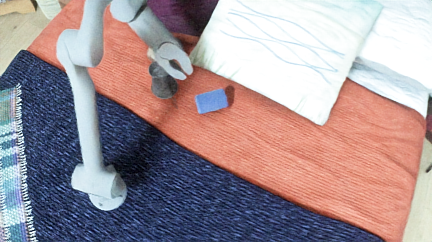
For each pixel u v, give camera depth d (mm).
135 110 980
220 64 955
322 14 889
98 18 563
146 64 1064
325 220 842
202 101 947
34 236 760
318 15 889
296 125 999
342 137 988
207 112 992
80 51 543
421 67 968
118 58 1073
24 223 766
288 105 986
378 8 917
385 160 949
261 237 816
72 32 553
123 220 811
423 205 1501
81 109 619
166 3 1036
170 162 897
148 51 1033
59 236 770
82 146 673
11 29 1888
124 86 1021
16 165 844
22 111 939
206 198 858
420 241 1406
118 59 1071
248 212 845
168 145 920
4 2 1817
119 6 720
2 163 843
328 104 966
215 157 925
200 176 883
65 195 827
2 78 1004
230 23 921
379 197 890
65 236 772
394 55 983
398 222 867
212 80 1048
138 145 916
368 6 900
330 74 926
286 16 895
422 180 1569
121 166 884
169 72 842
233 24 919
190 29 1066
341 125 1008
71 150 893
